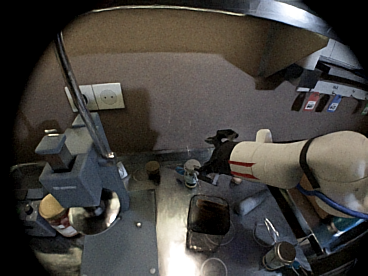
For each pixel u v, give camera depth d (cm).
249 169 27.0
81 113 20.0
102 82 46.7
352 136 15.2
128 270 39.8
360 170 14.2
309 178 18.6
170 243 47.1
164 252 45.2
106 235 45.5
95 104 50.0
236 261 44.9
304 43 35.1
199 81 52.8
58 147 18.8
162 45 43.3
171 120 61.1
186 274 41.6
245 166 27.6
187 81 52.1
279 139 80.3
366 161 13.9
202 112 61.2
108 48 40.7
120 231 46.9
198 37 43.5
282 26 40.8
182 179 64.2
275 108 66.3
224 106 61.3
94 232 28.0
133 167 66.5
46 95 44.6
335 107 65.6
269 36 45.9
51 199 39.4
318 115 73.7
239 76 54.0
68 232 42.1
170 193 59.3
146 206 53.6
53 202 38.8
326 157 16.0
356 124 84.4
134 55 43.6
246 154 27.6
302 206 63.1
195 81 52.6
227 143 34.0
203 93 56.0
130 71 46.4
